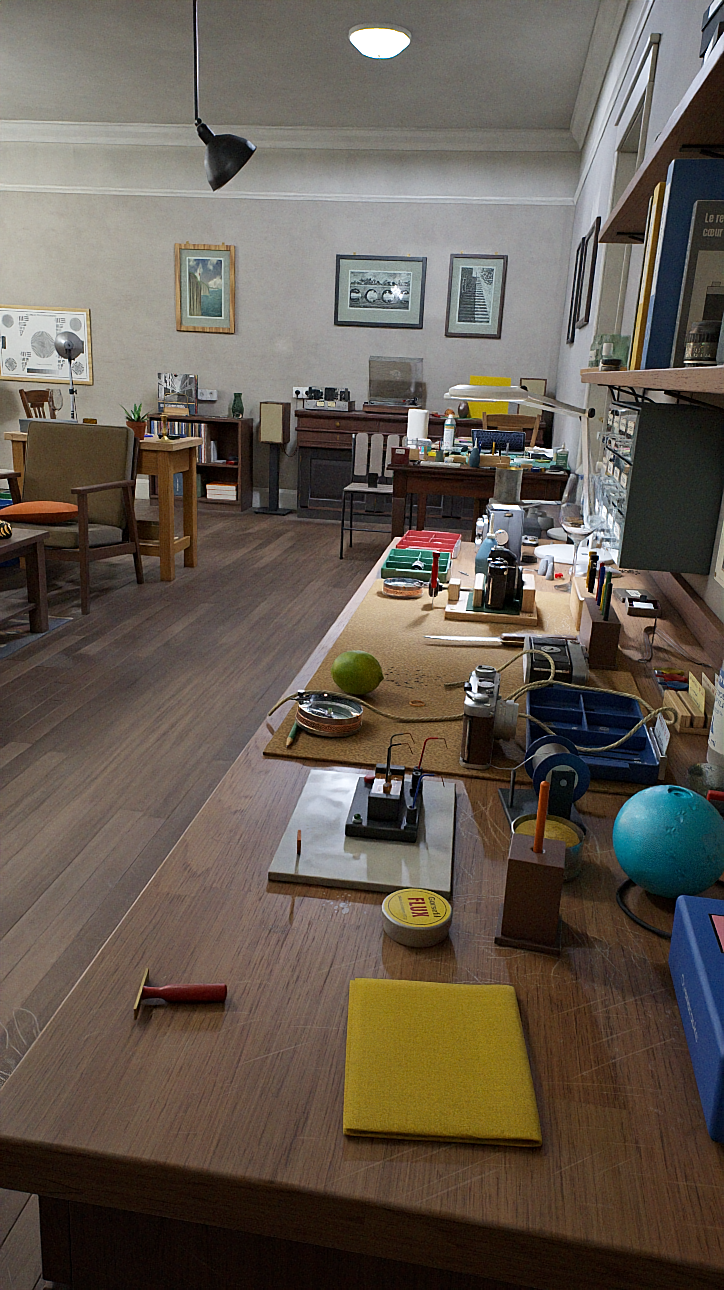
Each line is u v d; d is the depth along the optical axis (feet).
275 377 24.446
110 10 15.656
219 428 25.030
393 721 3.502
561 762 2.712
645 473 4.926
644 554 5.048
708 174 3.688
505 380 22.554
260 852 2.542
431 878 2.404
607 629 4.210
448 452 16.242
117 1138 1.601
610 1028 1.925
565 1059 1.832
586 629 4.422
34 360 25.338
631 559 5.067
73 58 18.260
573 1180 1.562
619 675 4.185
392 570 5.921
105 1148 1.580
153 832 7.677
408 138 22.139
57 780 8.537
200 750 9.336
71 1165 1.586
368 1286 1.642
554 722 3.537
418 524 19.387
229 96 20.171
